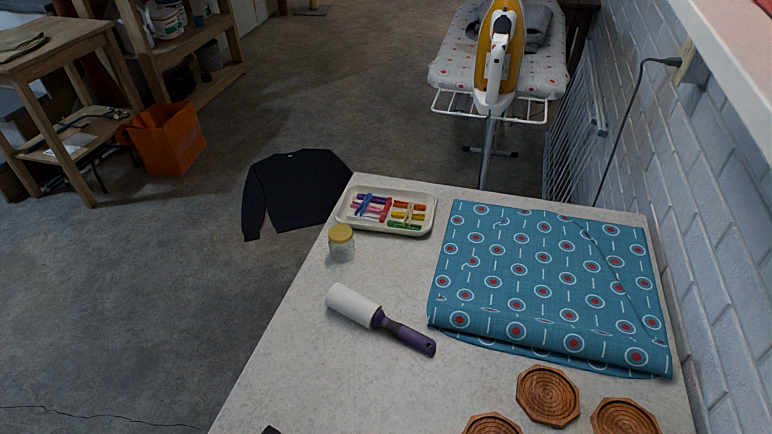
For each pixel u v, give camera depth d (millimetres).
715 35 299
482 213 1106
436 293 922
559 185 2388
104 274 1980
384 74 3487
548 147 2486
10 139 2422
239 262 2017
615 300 894
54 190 2452
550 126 2846
